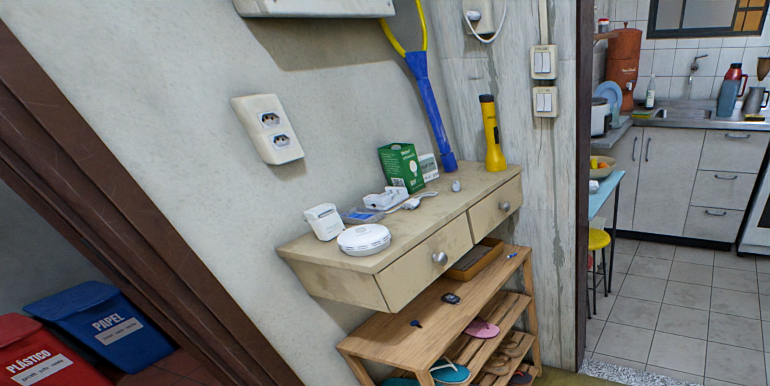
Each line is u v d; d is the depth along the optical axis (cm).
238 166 66.0
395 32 88.2
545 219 130.3
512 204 116.0
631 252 277.5
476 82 107.5
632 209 273.0
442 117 113.3
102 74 49.2
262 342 75.7
